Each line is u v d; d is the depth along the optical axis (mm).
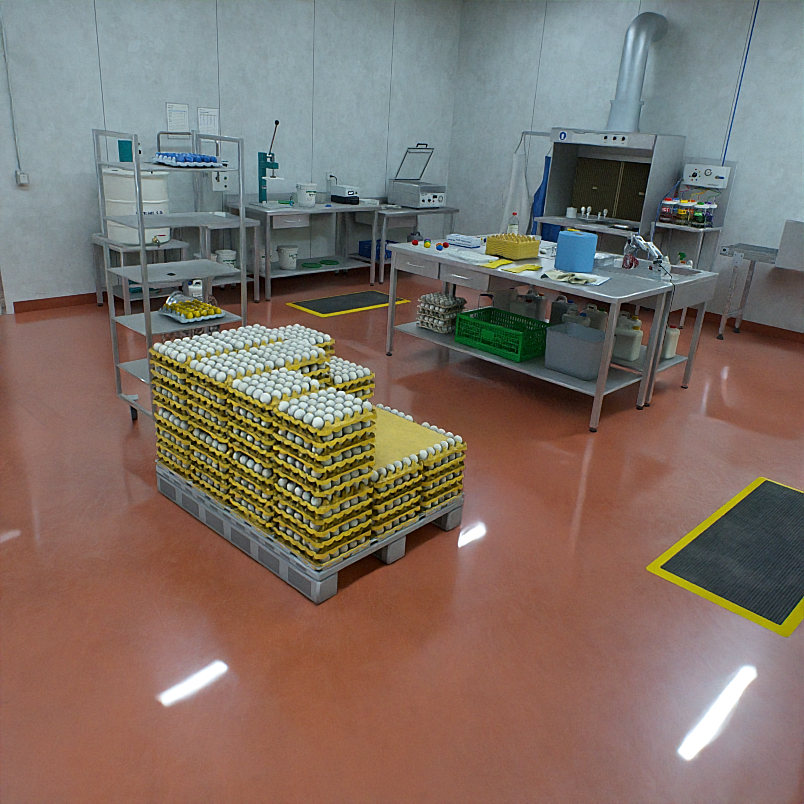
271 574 2917
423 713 2283
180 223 3778
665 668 2547
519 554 3169
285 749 2121
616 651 2614
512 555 3158
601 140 7037
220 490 3072
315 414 2571
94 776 1996
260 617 2666
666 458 4215
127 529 3158
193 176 6774
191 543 3088
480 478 3826
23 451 3785
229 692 2314
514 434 4403
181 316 4020
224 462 3012
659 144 6778
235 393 2795
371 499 2801
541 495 3692
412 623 2688
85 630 2542
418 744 2169
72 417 4226
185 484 3271
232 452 2990
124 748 2089
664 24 7038
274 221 6841
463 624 2702
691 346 5306
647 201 6953
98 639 2503
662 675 2513
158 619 2620
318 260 7984
